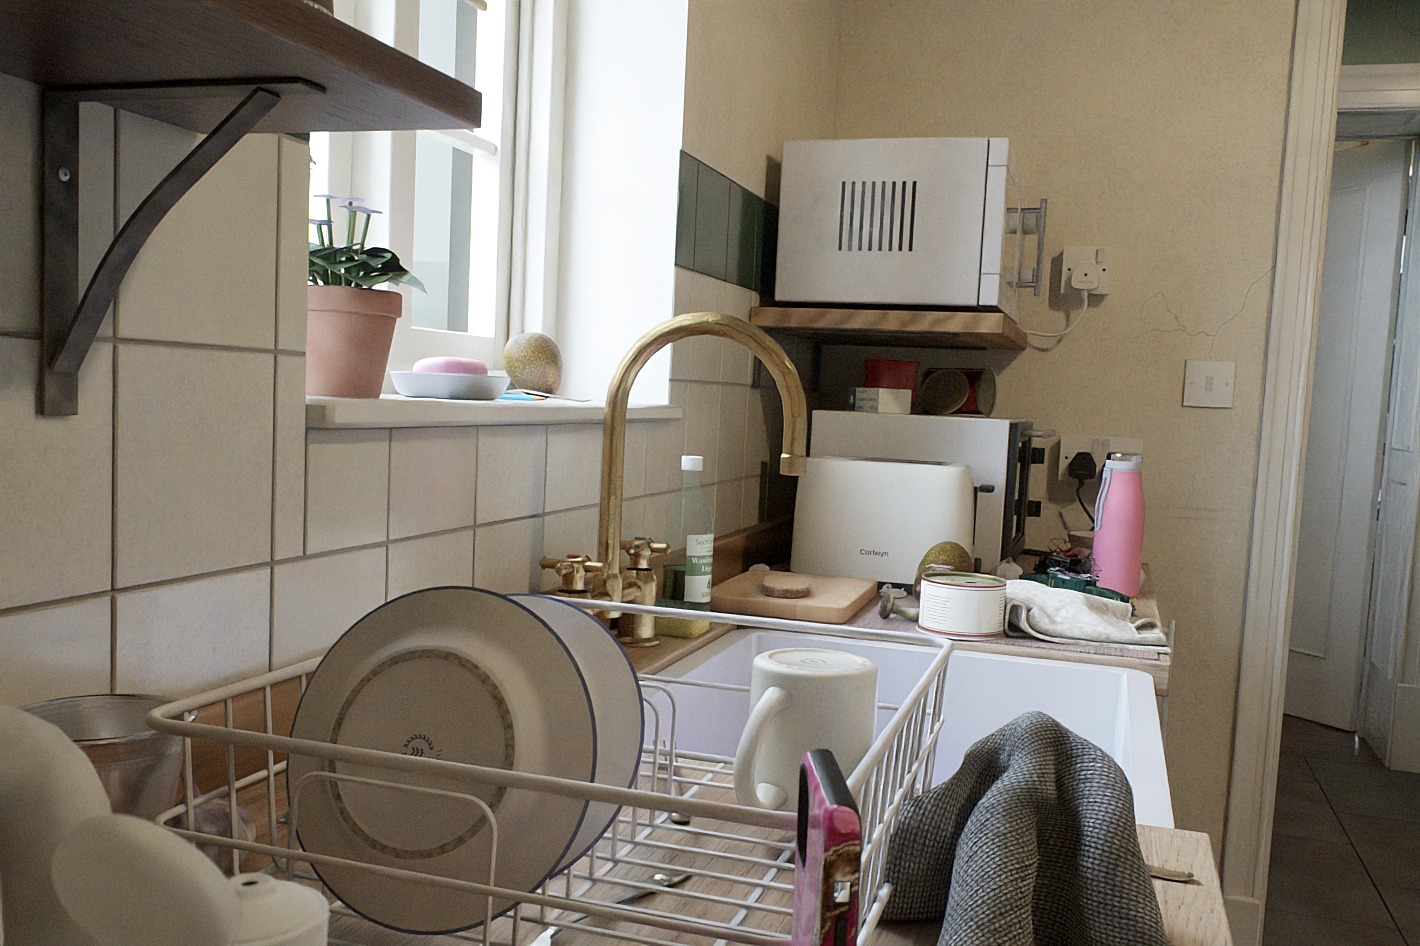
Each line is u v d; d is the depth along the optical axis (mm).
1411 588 4335
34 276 691
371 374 1044
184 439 812
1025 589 1592
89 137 720
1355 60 4284
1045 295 2396
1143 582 1964
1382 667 4553
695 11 1676
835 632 861
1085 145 2355
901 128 2457
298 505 932
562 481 1379
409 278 1064
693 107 1697
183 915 217
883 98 2464
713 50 1759
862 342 2429
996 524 1973
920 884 674
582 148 1705
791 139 2193
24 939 280
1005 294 2051
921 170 1956
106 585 757
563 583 1210
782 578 1694
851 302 2006
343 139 1315
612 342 1711
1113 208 2348
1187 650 2362
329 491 967
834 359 2530
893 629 1541
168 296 789
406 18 1326
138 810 597
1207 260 2305
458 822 574
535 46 1668
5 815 269
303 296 919
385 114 713
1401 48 4239
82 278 723
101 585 753
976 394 2238
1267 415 2273
